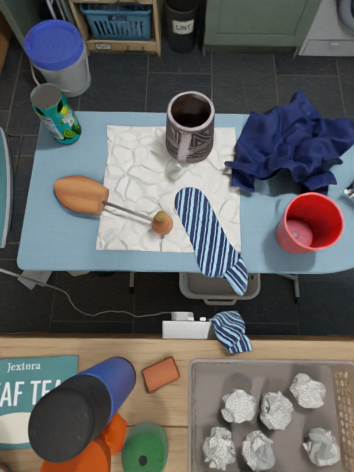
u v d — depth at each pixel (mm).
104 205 612
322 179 612
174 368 538
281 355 561
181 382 546
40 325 1412
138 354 559
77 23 1659
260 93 1797
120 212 615
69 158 649
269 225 612
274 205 624
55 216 612
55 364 547
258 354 561
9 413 525
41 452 286
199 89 1799
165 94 1786
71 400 298
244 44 1758
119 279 1477
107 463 380
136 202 622
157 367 538
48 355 556
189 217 609
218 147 660
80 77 1682
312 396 503
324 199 530
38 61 1512
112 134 666
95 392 328
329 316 1440
